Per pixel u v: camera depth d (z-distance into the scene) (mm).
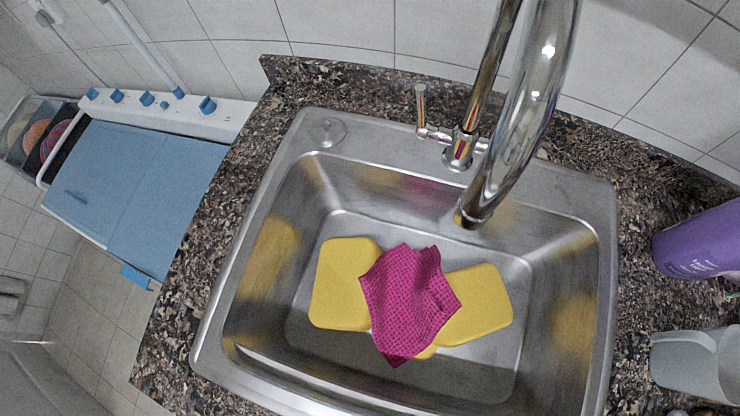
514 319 557
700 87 256
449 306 473
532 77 94
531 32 89
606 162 444
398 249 576
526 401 437
